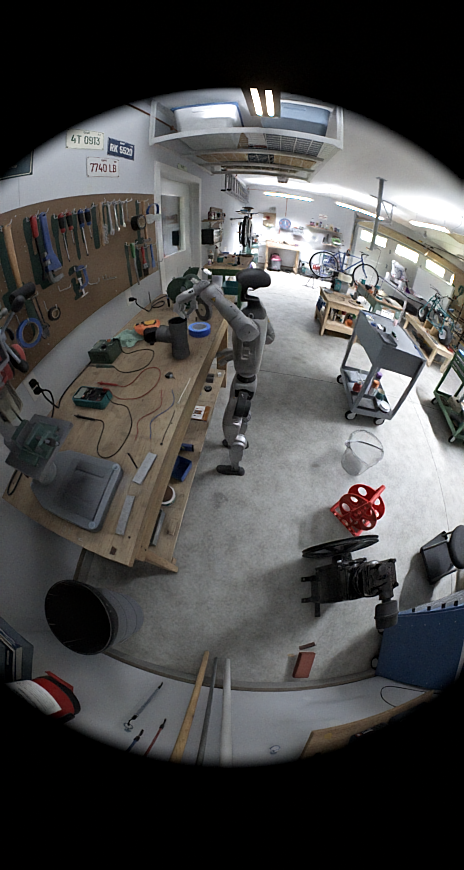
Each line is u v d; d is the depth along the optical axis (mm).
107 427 792
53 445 407
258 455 1802
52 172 258
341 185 2169
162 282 1663
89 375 989
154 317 1368
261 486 1638
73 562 1029
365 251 4608
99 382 935
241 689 647
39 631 560
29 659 201
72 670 390
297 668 774
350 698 401
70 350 918
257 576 1239
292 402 2176
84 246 711
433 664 276
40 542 780
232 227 3673
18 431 402
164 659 843
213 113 358
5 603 429
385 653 639
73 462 651
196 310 1302
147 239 1104
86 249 687
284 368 2511
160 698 439
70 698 153
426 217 1711
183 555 1313
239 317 780
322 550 1123
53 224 465
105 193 613
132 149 516
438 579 960
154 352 1095
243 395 1169
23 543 662
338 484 1642
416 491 1561
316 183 2530
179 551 1328
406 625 641
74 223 569
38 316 597
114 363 1043
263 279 751
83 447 732
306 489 1622
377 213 1654
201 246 2329
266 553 1335
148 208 975
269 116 322
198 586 1189
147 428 794
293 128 418
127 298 1275
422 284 3956
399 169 675
